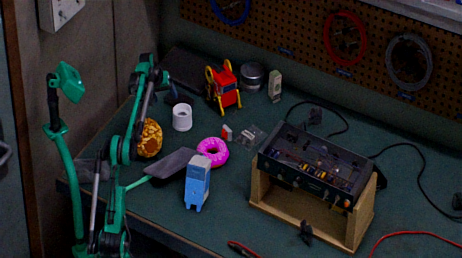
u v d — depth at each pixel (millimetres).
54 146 2696
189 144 2725
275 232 2460
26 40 2436
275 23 2872
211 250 2403
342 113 2861
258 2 2871
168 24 3135
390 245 2437
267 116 2838
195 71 2983
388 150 2733
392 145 2742
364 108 2862
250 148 2720
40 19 2445
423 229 2486
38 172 2647
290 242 2434
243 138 2729
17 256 2641
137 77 2412
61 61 2414
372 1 2680
